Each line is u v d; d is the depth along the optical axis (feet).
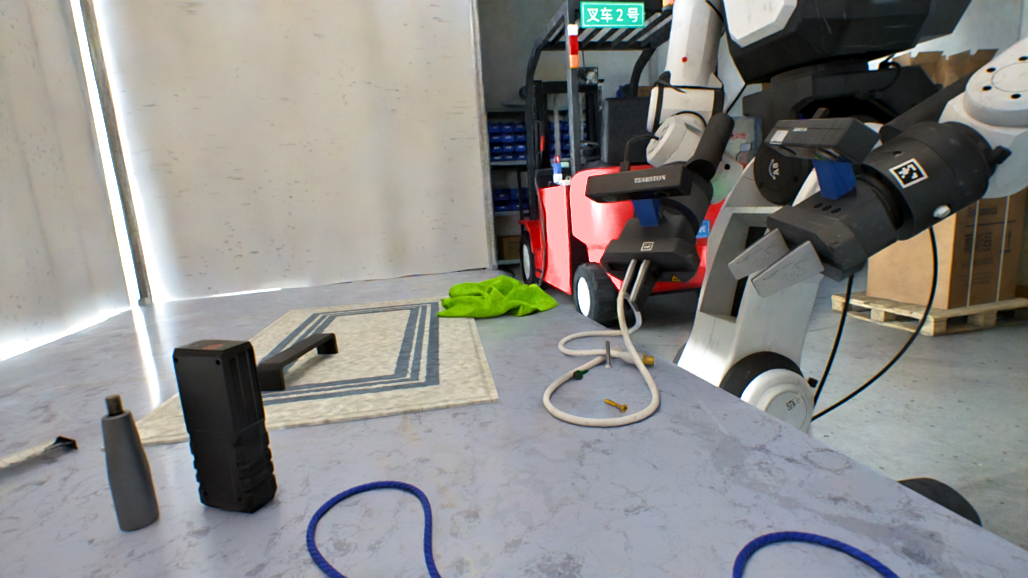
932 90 2.188
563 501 1.040
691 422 1.352
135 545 0.989
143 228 3.971
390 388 1.723
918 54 24.459
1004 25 27.084
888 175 1.433
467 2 4.359
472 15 4.258
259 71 4.009
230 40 3.946
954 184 1.395
